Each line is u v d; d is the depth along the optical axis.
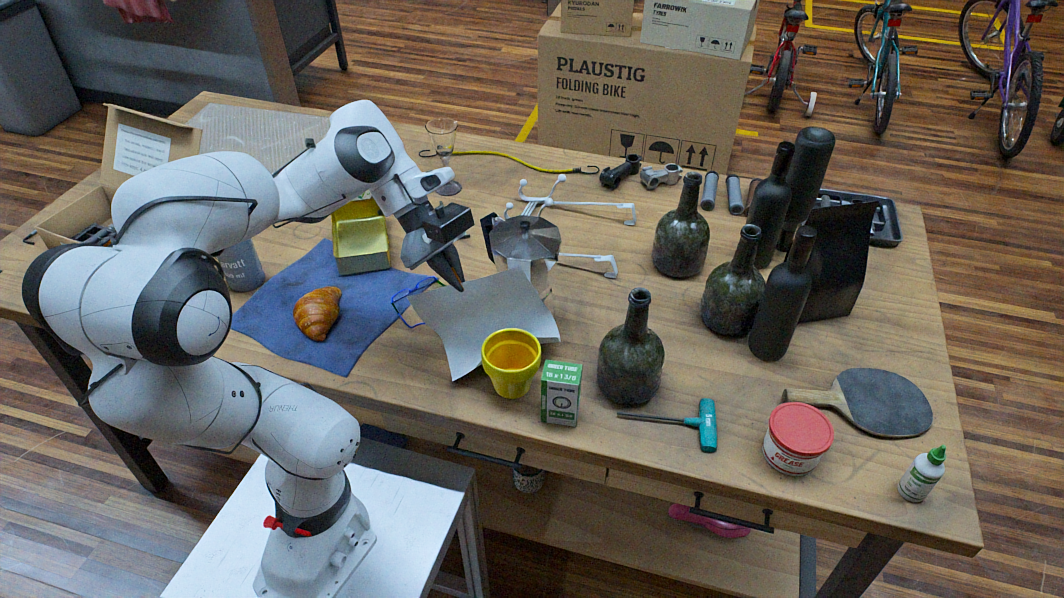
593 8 2.827
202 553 1.196
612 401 1.213
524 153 1.790
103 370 0.720
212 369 0.804
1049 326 2.563
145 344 0.661
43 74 3.380
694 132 3.016
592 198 1.650
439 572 1.722
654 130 3.063
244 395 0.844
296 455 0.927
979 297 2.672
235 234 0.781
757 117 3.657
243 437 0.857
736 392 1.231
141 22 3.245
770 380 1.252
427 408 1.197
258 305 1.373
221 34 3.167
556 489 1.789
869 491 1.091
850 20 4.609
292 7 3.444
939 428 1.180
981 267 2.801
